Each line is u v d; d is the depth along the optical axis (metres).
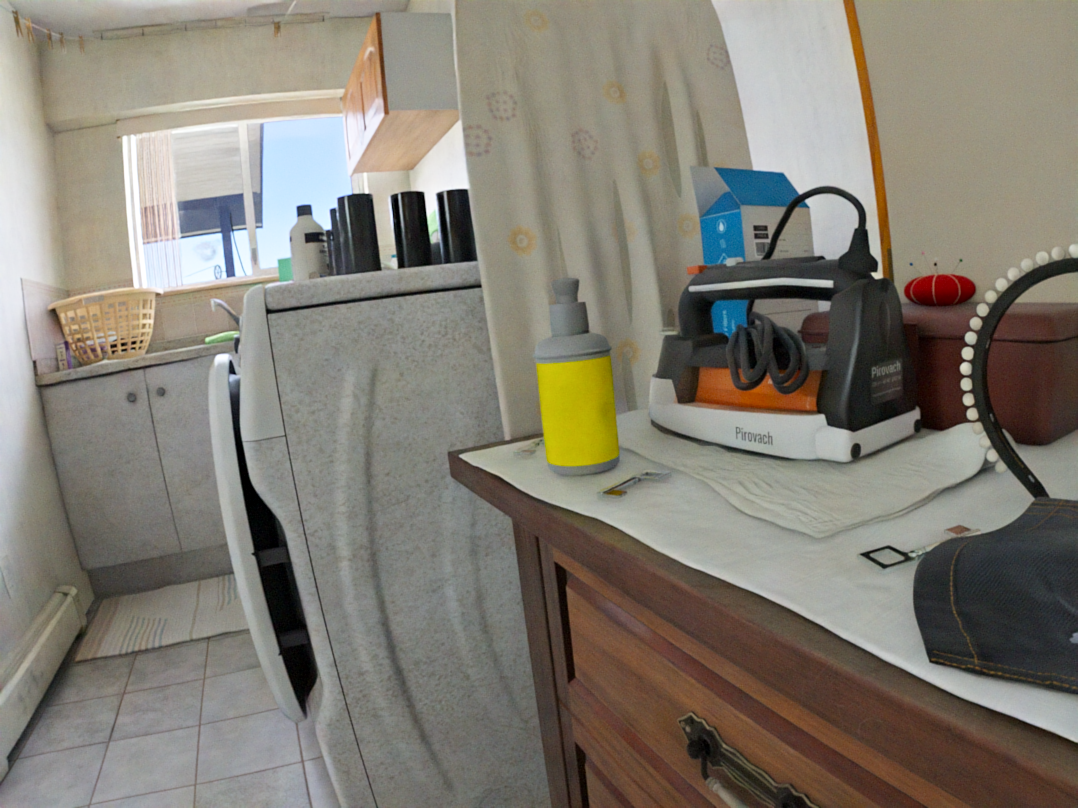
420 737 0.881
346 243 0.830
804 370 0.447
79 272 2.486
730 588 0.299
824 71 0.840
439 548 0.867
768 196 0.726
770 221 0.718
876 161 0.784
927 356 0.511
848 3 0.743
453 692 0.900
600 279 0.842
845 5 0.749
